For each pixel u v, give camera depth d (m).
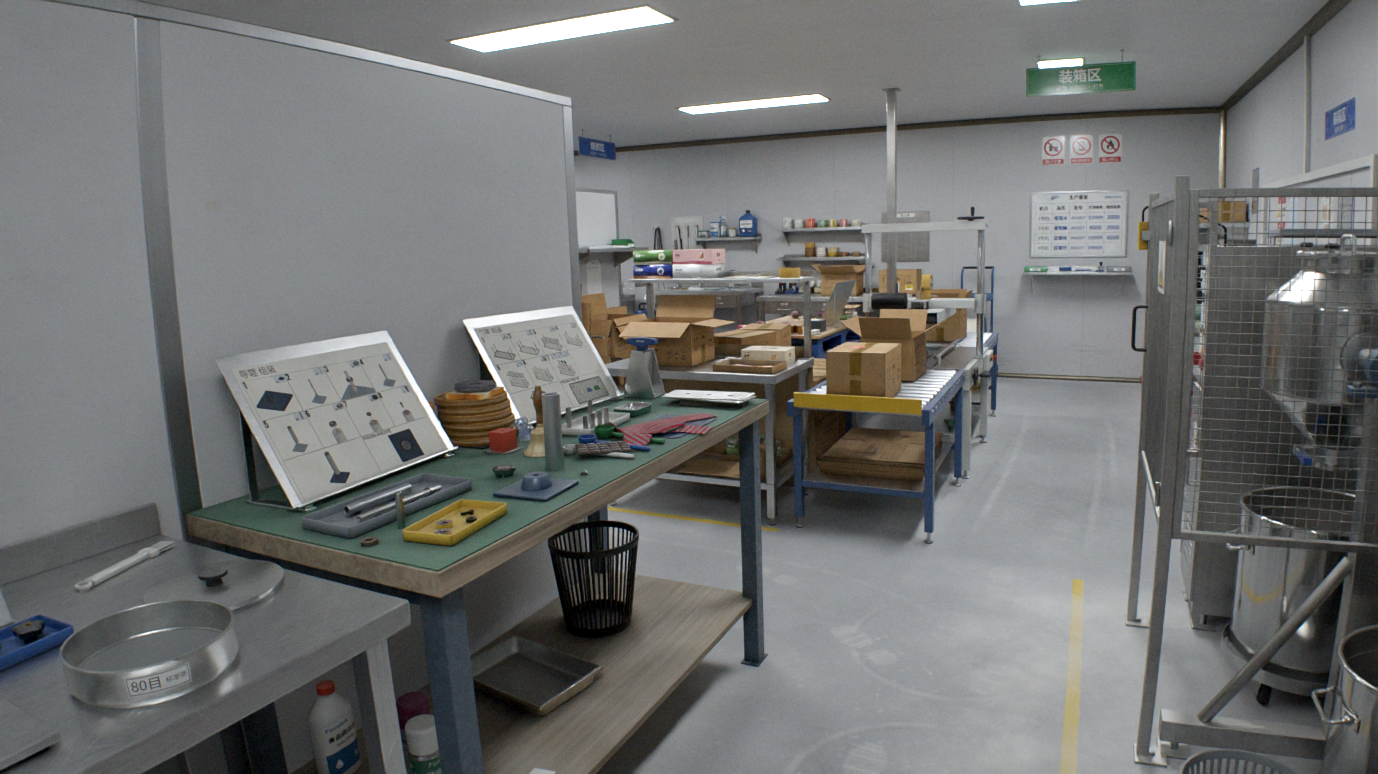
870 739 2.067
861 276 7.448
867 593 2.950
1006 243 7.274
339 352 1.714
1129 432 5.227
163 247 1.385
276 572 1.182
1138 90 5.746
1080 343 7.140
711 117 6.790
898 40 4.274
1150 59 4.701
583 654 2.122
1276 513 2.268
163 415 1.397
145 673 0.812
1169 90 5.721
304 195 1.668
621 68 4.808
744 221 8.076
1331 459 1.977
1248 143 5.497
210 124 1.458
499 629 2.305
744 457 2.386
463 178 2.117
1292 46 4.155
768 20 3.836
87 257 1.258
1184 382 1.775
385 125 1.864
